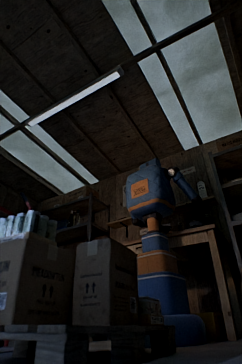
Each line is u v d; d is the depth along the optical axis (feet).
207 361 2.474
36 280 2.593
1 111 9.415
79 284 3.039
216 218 8.639
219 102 9.132
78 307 2.898
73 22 7.017
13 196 13.770
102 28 7.142
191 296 7.916
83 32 7.248
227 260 7.571
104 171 12.520
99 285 2.900
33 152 11.682
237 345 4.143
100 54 7.785
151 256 5.877
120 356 2.582
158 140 10.661
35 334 1.907
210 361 2.466
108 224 10.299
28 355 3.171
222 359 2.579
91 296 2.880
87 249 3.226
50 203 12.001
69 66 8.139
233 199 8.296
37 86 8.510
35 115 8.721
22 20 6.980
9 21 7.008
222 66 8.005
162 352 3.395
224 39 7.227
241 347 3.783
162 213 6.784
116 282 2.989
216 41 7.362
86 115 9.724
